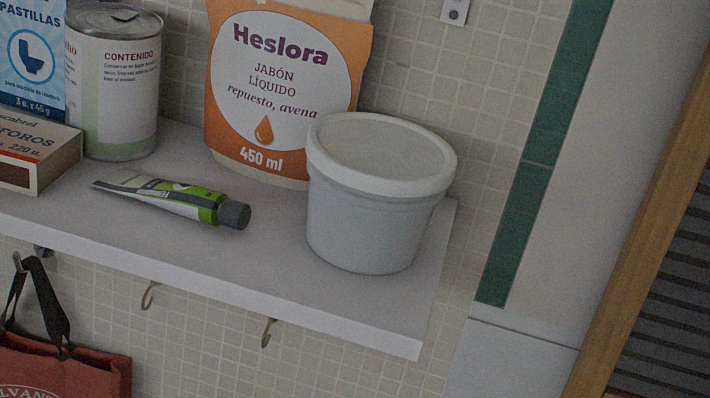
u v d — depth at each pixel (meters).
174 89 0.681
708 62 0.524
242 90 0.594
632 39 0.566
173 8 0.645
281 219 0.578
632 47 0.568
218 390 0.843
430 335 0.737
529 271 0.678
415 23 0.600
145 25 0.591
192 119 0.691
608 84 0.585
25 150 0.543
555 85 0.596
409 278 0.541
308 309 0.492
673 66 0.567
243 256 0.527
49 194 0.550
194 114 0.688
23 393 0.853
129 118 0.593
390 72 0.624
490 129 0.625
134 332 0.834
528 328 0.706
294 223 0.577
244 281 0.502
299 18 0.560
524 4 0.573
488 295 0.700
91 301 0.828
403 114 0.638
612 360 0.634
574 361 0.710
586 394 0.654
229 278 0.502
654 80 0.575
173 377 0.851
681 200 0.565
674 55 0.564
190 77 0.672
